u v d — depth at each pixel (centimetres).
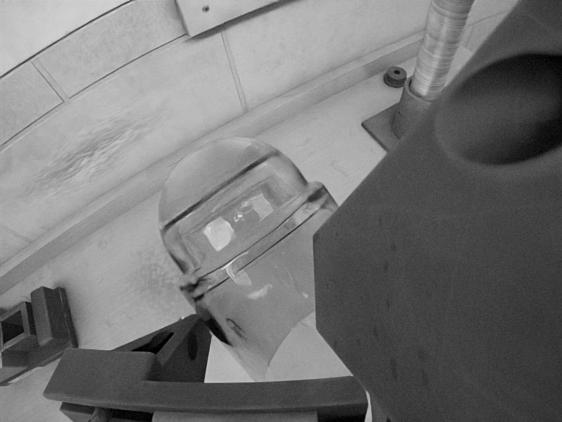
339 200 49.8
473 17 67.1
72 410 7.3
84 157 41.7
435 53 36.6
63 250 49.6
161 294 45.4
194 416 6.6
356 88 60.5
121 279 46.9
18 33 24.6
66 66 30.6
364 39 55.1
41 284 47.5
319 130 56.4
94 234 51.0
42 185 40.3
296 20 44.1
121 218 51.9
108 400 6.7
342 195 50.1
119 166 47.0
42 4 24.1
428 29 35.2
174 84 41.7
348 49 55.1
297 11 42.8
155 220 51.1
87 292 46.3
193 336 11.1
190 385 7.1
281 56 48.4
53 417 37.5
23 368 38.4
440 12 31.8
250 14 39.4
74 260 49.1
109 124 40.3
